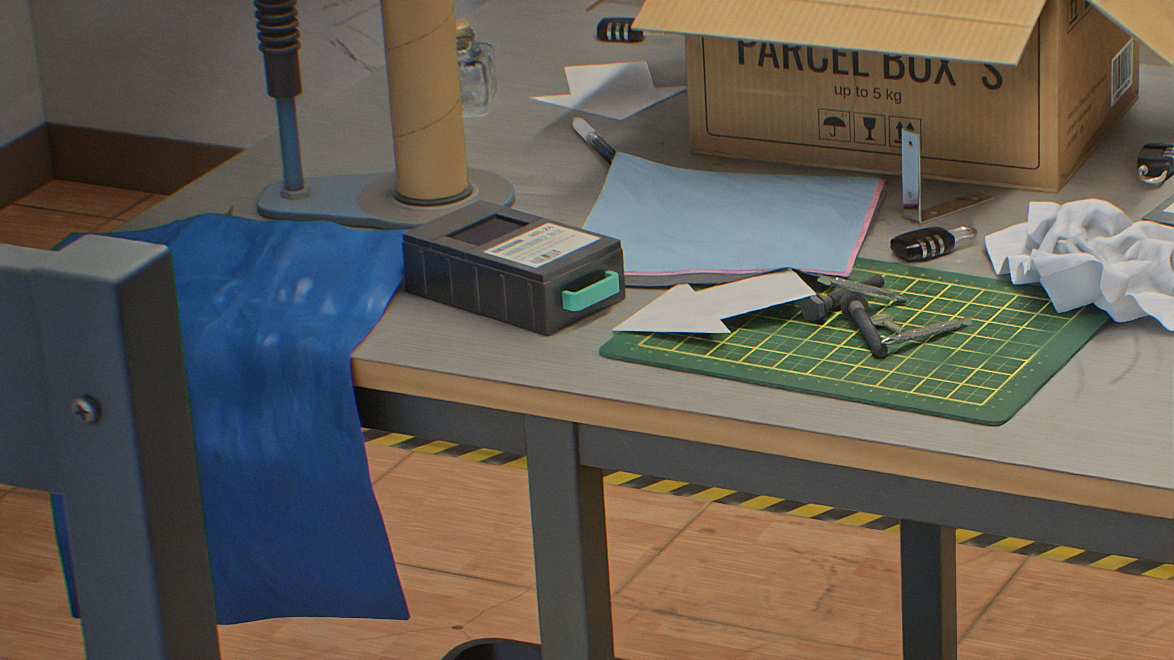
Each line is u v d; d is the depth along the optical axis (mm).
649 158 2643
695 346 2306
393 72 2500
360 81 2823
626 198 2554
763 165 2623
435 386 2298
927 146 2575
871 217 2511
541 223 2402
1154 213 2474
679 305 2358
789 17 2485
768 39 2471
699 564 3861
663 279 2414
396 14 2475
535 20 2956
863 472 2232
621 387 2257
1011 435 2175
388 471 4099
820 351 2293
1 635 3748
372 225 2524
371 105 2769
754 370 2268
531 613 3764
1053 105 2524
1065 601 3759
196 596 969
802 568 3846
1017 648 3666
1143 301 2310
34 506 4037
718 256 2438
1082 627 3705
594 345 2320
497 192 2563
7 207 4923
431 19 2477
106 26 4869
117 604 957
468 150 2669
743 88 2608
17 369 944
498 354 2311
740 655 3667
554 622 2385
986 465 2150
